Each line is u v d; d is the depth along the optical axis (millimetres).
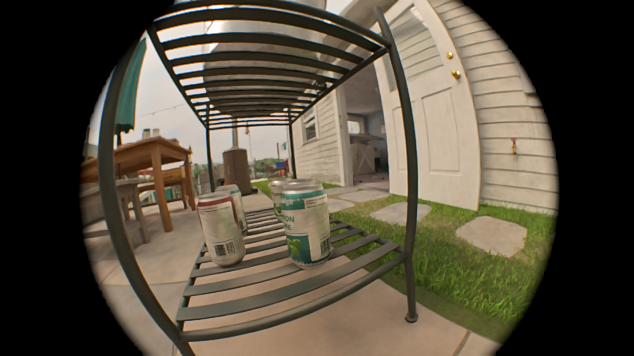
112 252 415
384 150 5165
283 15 118
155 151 773
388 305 310
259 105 418
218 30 133
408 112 190
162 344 134
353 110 4947
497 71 432
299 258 205
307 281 188
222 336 101
